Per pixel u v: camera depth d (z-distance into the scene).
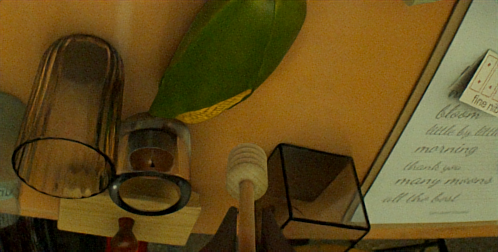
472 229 0.557
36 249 1.139
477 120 0.430
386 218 0.523
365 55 0.393
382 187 0.487
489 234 0.567
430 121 0.430
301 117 0.434
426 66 0.396
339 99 0.421
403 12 0.368
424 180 0.482
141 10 0.371
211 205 0.514
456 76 0.398
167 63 0.400
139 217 0.473
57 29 0.382
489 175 0.481
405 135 0.440
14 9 0.372
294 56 0.394
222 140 0.453
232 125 0.441
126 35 0.384
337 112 0.431
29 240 1.108
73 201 0.460
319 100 0.422
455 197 0.503
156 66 0.402
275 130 0.444
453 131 0.438
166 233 0.490
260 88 0.414
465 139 0.446
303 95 0.419
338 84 0.411
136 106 0.429
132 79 0.411
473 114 0.425
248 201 0.224
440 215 0.523
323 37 0.383
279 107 0.427
